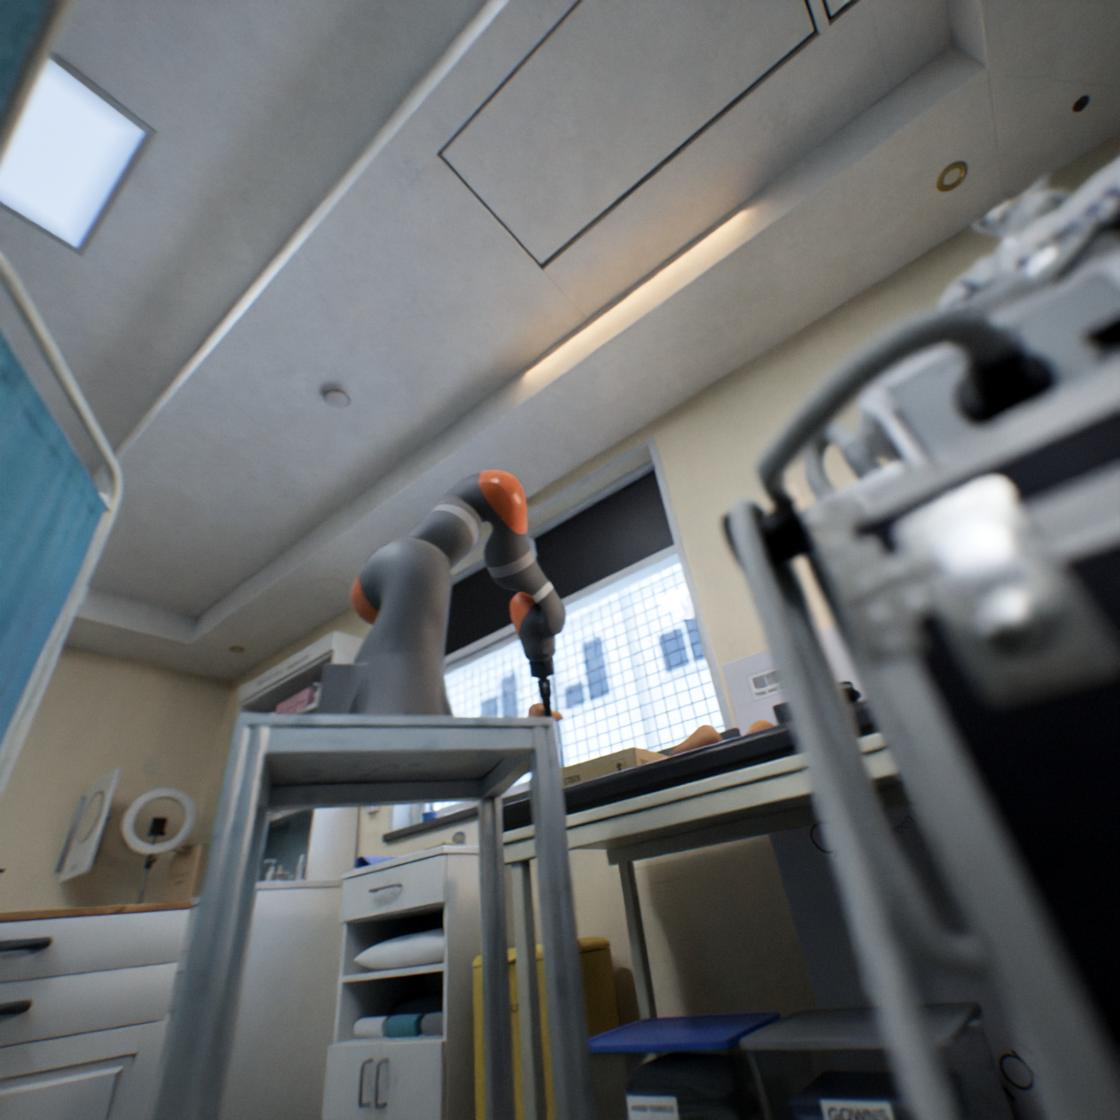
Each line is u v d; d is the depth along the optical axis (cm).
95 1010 144.9
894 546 36.0
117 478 134.2
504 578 159.2
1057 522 30.7
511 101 171.8
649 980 155.6
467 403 264.8
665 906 175.5
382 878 197.8
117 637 361.5
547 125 178.0
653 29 161.8
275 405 253.0
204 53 169.6
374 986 201.1
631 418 257.5
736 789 112.4
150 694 388.8
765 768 109.8
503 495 149.6
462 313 227.0
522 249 208.8
